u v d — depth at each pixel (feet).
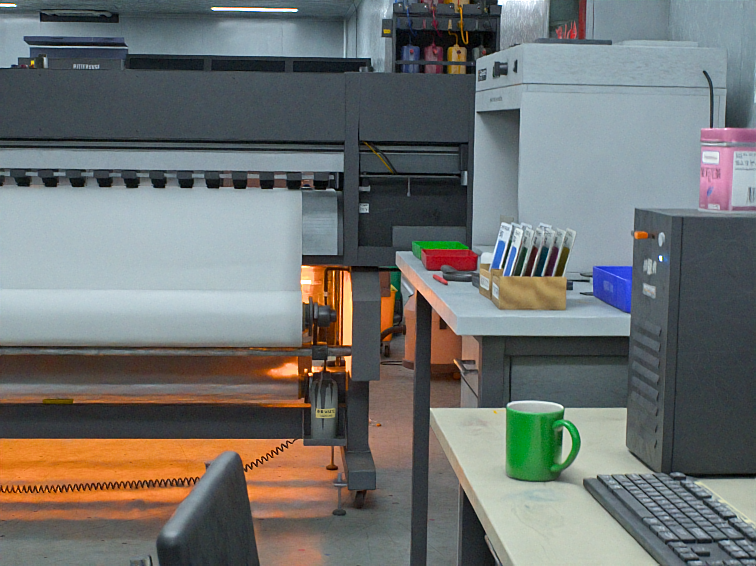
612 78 9.155
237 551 5.033
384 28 13.464
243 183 14.014
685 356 5.845
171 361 15.380
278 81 13.383
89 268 13.411
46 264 13.375
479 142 11.261
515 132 11.273
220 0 57.148
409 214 13.966
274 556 12.453
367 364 13.543
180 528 4.333
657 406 5.952
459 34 14.393
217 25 64.871
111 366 15.230
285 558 12.400
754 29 9.411
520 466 5.856
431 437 17.387
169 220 13.479
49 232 13.368
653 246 6.022
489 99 10.512
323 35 65.305
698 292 5.817
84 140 13.541
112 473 15.317
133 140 13.577
